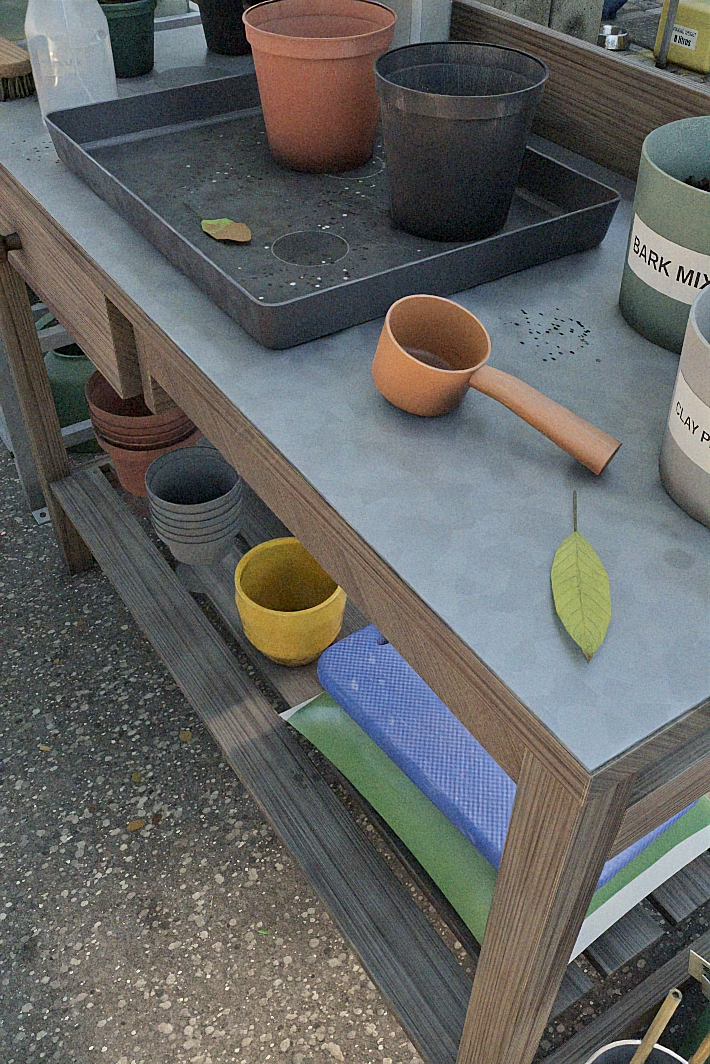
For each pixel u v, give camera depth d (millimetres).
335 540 609
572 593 537
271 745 1214
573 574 550
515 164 819
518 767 563
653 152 732
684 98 880
